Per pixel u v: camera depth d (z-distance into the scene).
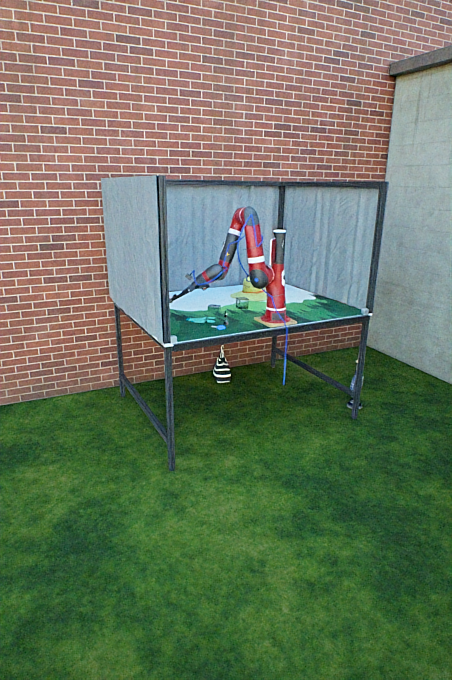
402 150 4.546
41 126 3.336
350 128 4.451
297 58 4.001
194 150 3.874
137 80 3.514
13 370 3.802
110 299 3.968
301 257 4.117
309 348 5.100
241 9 3.671
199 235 3.969
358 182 3.278
